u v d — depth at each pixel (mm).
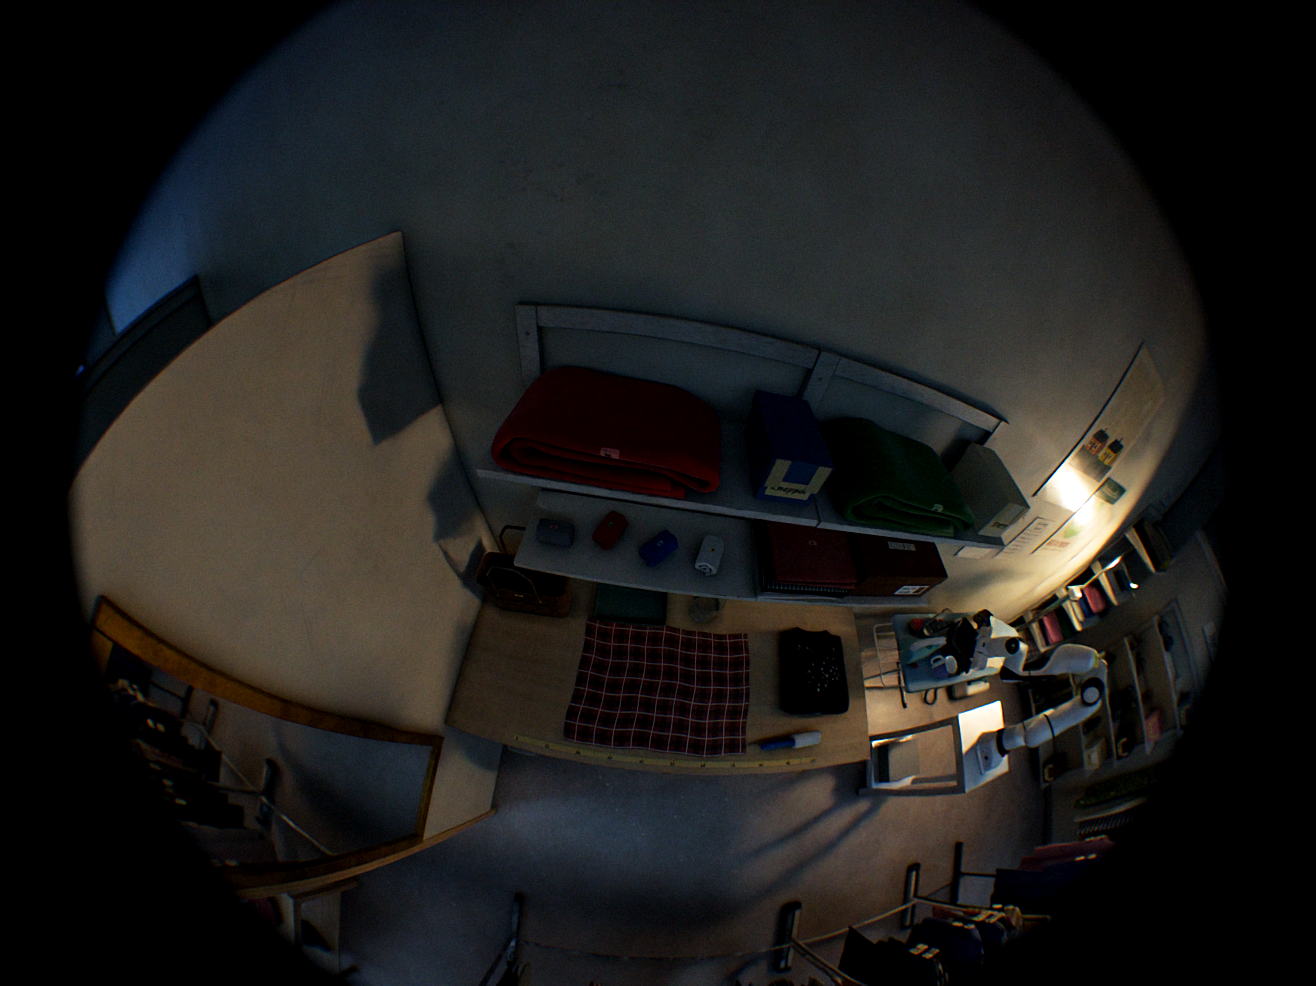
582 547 827
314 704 344
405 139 297
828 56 188
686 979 502
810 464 489
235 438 226
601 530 803
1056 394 478
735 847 1144
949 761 1346
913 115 219
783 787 1387
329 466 425
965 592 1282
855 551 785
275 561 310
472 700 904
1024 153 162
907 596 807
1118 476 559
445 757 799
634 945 684
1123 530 771
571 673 1029
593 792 1329
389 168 333
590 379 590
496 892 812
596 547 832
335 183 320
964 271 386
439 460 794
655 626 1157
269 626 282
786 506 559
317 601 398
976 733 846
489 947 525
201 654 142
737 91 269
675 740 912
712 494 559
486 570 1054
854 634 1203
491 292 550
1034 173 178
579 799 1291
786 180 367
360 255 365
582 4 153
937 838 955
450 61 199
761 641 1172
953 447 681
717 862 1081
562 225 457
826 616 1256
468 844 980
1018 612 1568
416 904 596
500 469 543
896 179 315
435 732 765
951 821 1015
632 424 540
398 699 613
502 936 605
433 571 811
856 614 1467
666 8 163
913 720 1610
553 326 584
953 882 605
